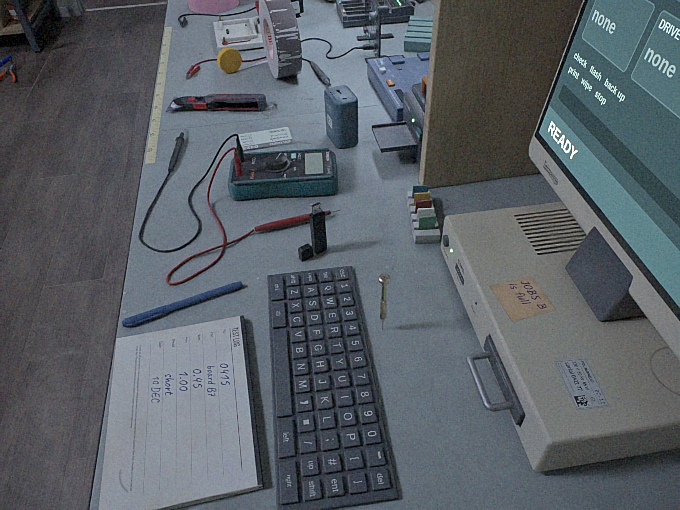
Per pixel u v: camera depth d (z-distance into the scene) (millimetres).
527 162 782
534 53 660
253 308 623
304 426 504
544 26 637
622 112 477
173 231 728
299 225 730
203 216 750
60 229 1944
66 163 2260
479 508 454
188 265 679
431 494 463
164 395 533
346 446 489
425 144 729
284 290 636
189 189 797
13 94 2741
